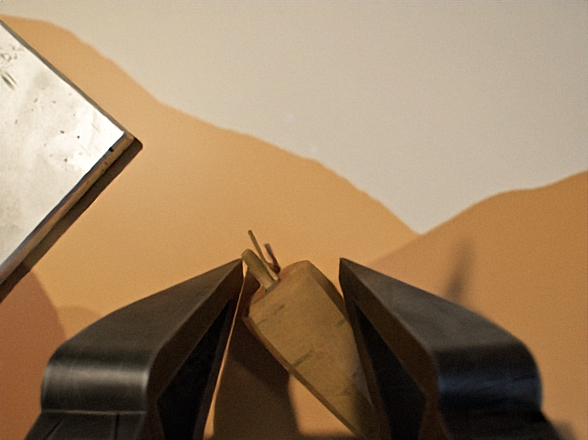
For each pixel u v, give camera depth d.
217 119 0.153
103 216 0.148
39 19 0.150
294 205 0.154
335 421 0.151
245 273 0.151
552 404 0.158
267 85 0.155
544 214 0.162
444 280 0.157
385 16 0.161
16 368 0.143
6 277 0.142
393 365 0.108
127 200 0.149
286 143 0.155
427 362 0.071
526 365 0.068
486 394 0.067
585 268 0.162
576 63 0.166
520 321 0.159
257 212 0.153
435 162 0.159
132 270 0.148
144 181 0.150
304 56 0.157
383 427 0.099
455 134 0.160
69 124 0.139
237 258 0.151
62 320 0.145
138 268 0.148
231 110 0.154
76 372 0.068
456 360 0.069
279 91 0.156
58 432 0.064
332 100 0.157
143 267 0.148
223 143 0.153
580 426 0.159
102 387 0.067
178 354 0.081
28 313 0.144
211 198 0.151
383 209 0.157
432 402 0.069
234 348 0.149
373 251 0.155
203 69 0.154
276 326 0.121
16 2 0.149
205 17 0.155
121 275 0.147
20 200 0.136
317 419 0.150
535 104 0.164
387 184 0.157
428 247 0.157
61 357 0.069
